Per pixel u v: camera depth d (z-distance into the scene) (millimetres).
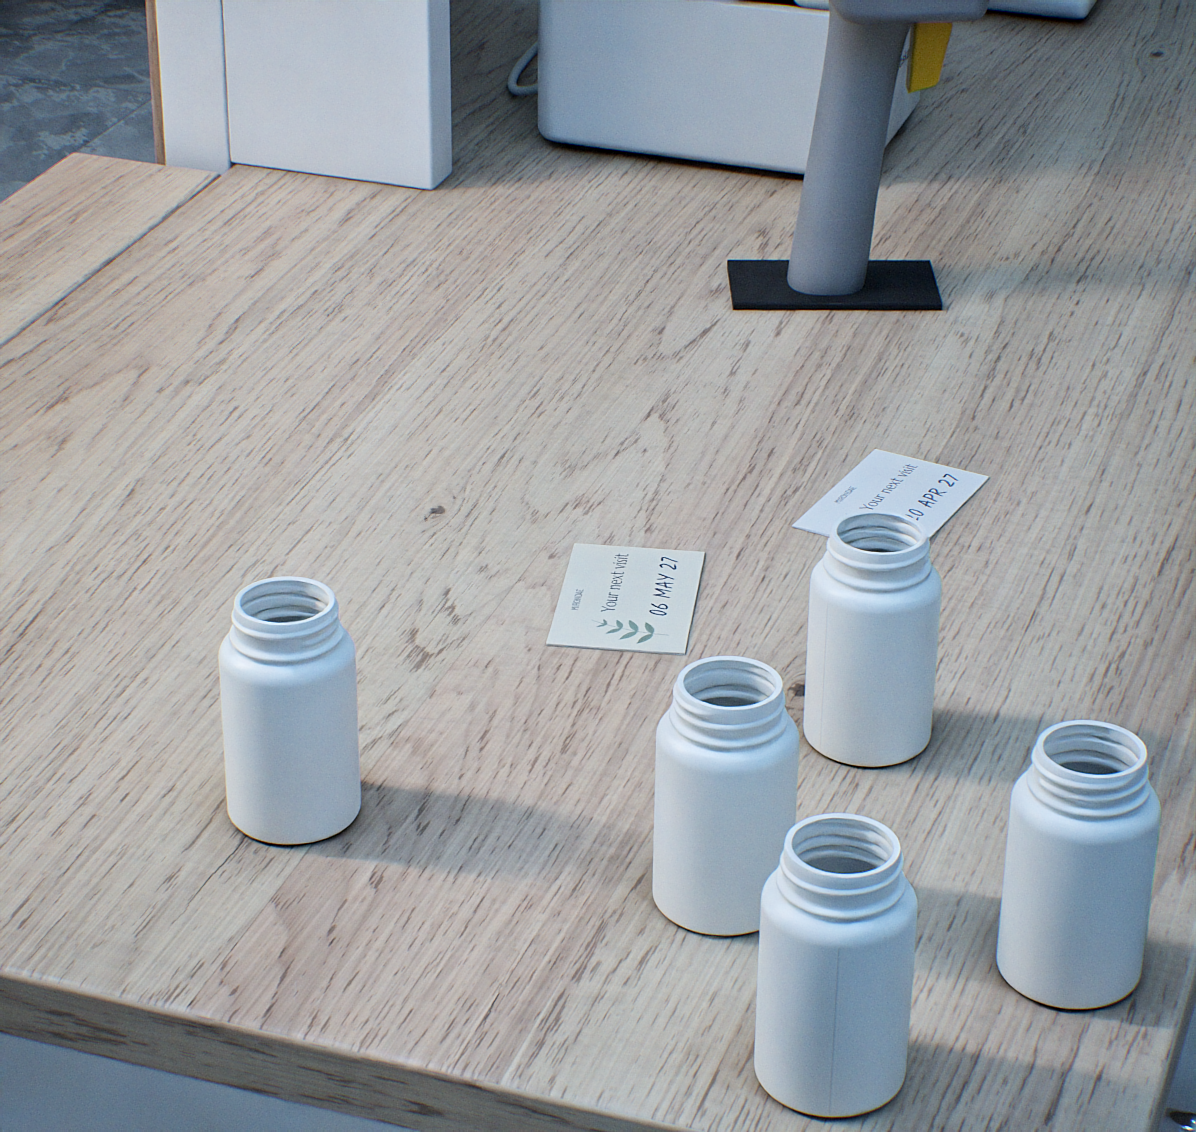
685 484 1295
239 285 1483
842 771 1092
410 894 1020
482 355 1412
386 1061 942
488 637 1176
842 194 1445
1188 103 1730
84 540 1244
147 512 1267
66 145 3752
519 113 1705
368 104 1585
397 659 1160
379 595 1205
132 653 1162
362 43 1570
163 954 988
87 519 1261
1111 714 1129
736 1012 963
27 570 1221
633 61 1610
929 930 1004
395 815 1063
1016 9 1859
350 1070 948
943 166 1637
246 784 1037
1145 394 1380
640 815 1065
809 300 1462
